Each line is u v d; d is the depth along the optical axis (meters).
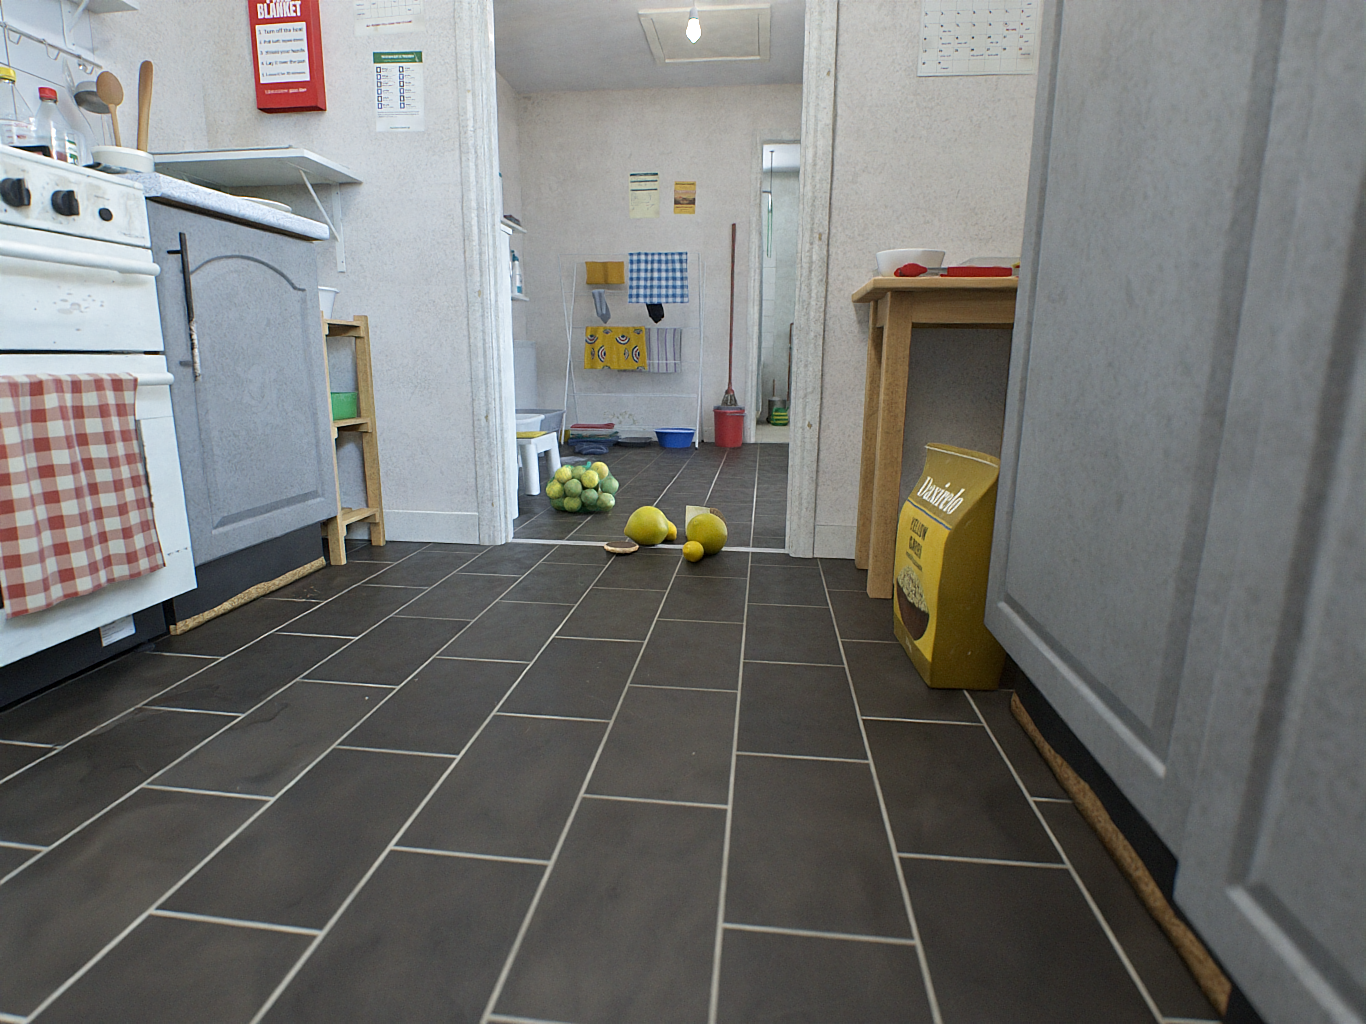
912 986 0.657
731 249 4.807
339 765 1.010
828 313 1.974
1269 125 0.524
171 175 1.956
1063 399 0.874
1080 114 0.843
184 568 1.377
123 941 0.693
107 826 0.866
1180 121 0.632
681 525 2.510
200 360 1.431
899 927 0.727
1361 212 0.399
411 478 2.222
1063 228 0.886
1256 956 0.459
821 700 1.221
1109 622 0.740
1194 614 0.592
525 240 4.954
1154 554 0.659
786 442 5.082
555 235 4.923
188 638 1.459
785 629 1.545
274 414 1.658
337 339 2.156
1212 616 0.568
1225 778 0.500
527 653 1.407
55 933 0.700
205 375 1.444
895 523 1.706
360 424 2.109
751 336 4.901
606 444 4.766
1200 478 0.595
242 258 1.542
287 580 1.810
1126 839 0.805
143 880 0.777
